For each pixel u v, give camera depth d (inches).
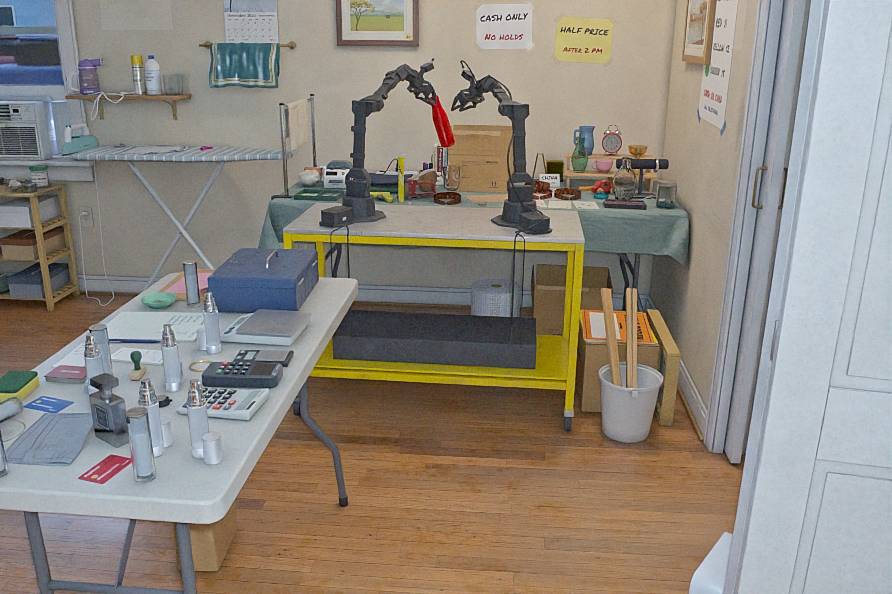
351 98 159.18
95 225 172.62
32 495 50.09
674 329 140.99
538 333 145.86
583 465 108.90
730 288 104.74
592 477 105.95
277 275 81.76
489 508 98.82
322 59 157.17
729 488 103.46
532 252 166.35
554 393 130.70
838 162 43.54
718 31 116.43
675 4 148.41
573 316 112.19
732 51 108.81
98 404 55.22
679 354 116.29
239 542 91.55
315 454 111.05
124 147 160.51
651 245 132.74
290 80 159.02
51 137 169.85
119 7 157.08
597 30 151.05
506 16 151.62
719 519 96.76
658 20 149.58
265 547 90.74
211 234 171.03
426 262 169.01
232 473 52.43
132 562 87.66
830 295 45.87
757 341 102.88
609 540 92.66
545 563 88.54
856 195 43.82
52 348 146.66
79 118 164.18
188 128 163.92
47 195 169.76
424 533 93.72
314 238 112.57
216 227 170.42
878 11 40.75
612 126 156.67
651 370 117.90
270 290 81.15
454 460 109.91
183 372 67.86
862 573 50.75
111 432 55.13
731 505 99.68
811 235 45.12
